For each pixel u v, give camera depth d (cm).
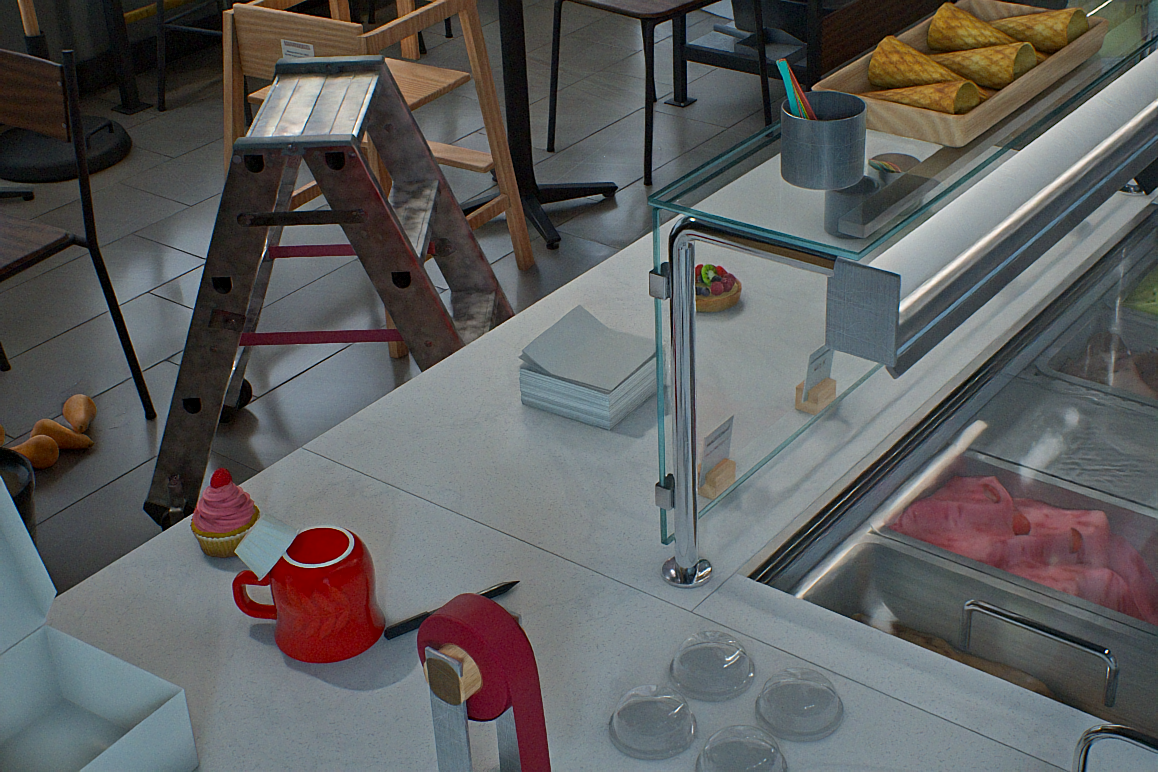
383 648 148.5
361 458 175.5
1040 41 160.5
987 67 152.6
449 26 565.2
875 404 180.1
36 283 419.1
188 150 490.5
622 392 178.0
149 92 534.3
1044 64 151.8
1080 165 156.6
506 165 398.8
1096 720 136.4
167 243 435.9
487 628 117.5
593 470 171.5
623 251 215.0
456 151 404.3
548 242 420.5
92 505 332.1
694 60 494.2
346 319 395.1
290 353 382.1
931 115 143.1
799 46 494.3
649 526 162.6
